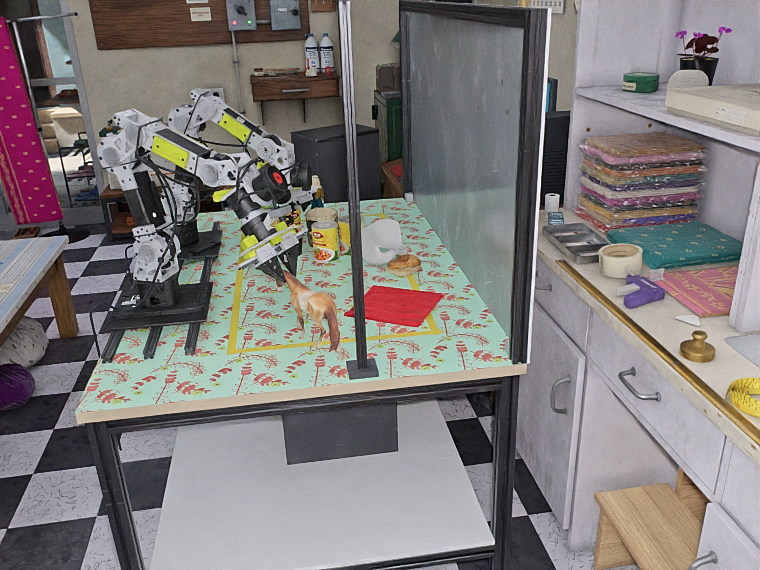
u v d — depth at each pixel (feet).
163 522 5.483
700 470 3.911
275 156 6.087
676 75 5.292
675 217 6.125
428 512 5.486
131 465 7.368
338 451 6.114
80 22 13.679
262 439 6.455
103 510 6.736
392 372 4.511
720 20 5.655
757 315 4.288
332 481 5.871
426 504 5.571
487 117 4.920
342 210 7.843
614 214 6.037
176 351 4.877
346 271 6.148
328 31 14.512
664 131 6.606
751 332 4.322
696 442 3.924
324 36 14.276
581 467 5.669
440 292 5.659
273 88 13.778
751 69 5.350
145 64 14.176
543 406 6.141
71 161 23.798
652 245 5.513
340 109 15.187
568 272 5.296
